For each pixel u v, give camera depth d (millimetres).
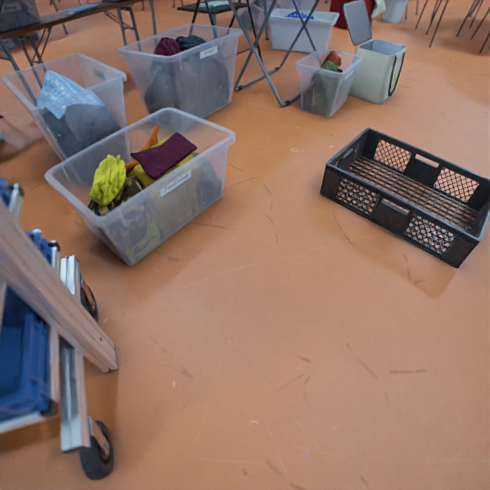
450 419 705
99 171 950
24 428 717
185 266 1042
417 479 630
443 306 911
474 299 921
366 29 1749
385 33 2963
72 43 3036
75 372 630
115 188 932
